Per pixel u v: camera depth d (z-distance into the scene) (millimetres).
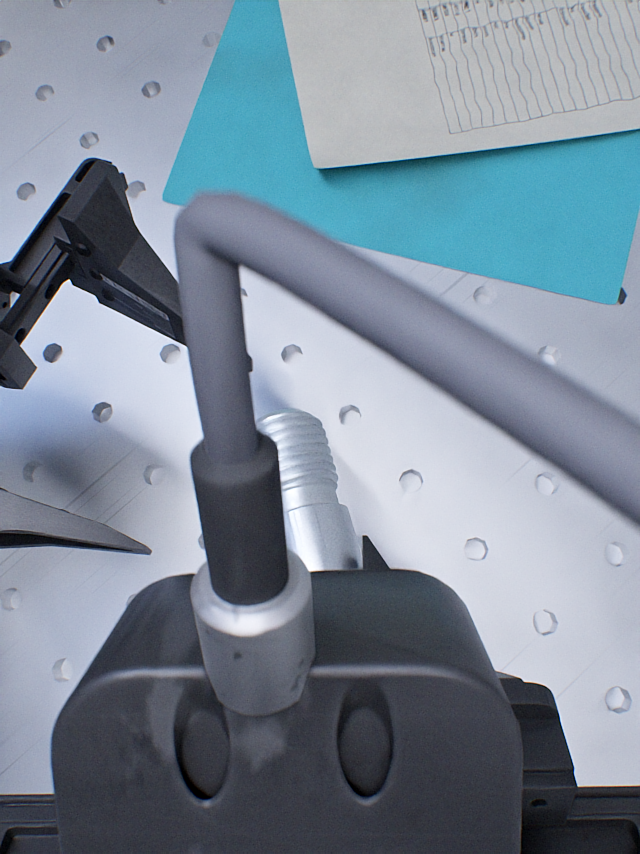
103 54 477
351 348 414
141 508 405
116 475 410
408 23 458
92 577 398
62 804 72
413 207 430
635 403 391
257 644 62
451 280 418
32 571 402
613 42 441
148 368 423
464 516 387
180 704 70
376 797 71
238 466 54
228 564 59
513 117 436
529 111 436
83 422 420
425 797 71
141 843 73
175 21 477
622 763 352
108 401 421
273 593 62
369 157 425
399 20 459
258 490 55
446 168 433
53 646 392
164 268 256
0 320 278
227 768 73
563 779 141
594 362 399
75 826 72
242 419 51
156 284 254
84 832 73
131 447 413
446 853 72
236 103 458
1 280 260
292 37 464
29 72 479
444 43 452
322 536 225
